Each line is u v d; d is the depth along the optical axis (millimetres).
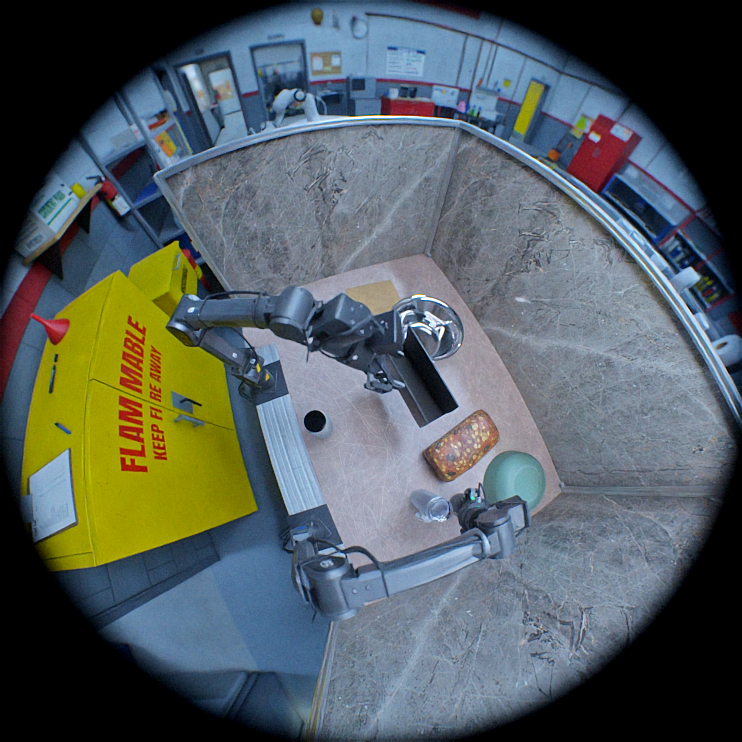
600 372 467
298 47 3376
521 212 522
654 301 279
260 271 833
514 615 293
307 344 356
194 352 1188
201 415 1064
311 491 660
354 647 360
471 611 366
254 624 962
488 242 705
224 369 1625
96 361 473
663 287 246
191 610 937
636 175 2914
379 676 255
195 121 2539
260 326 359
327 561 282
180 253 1153
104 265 893
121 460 472
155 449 646
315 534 532
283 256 819
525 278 623
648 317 303
